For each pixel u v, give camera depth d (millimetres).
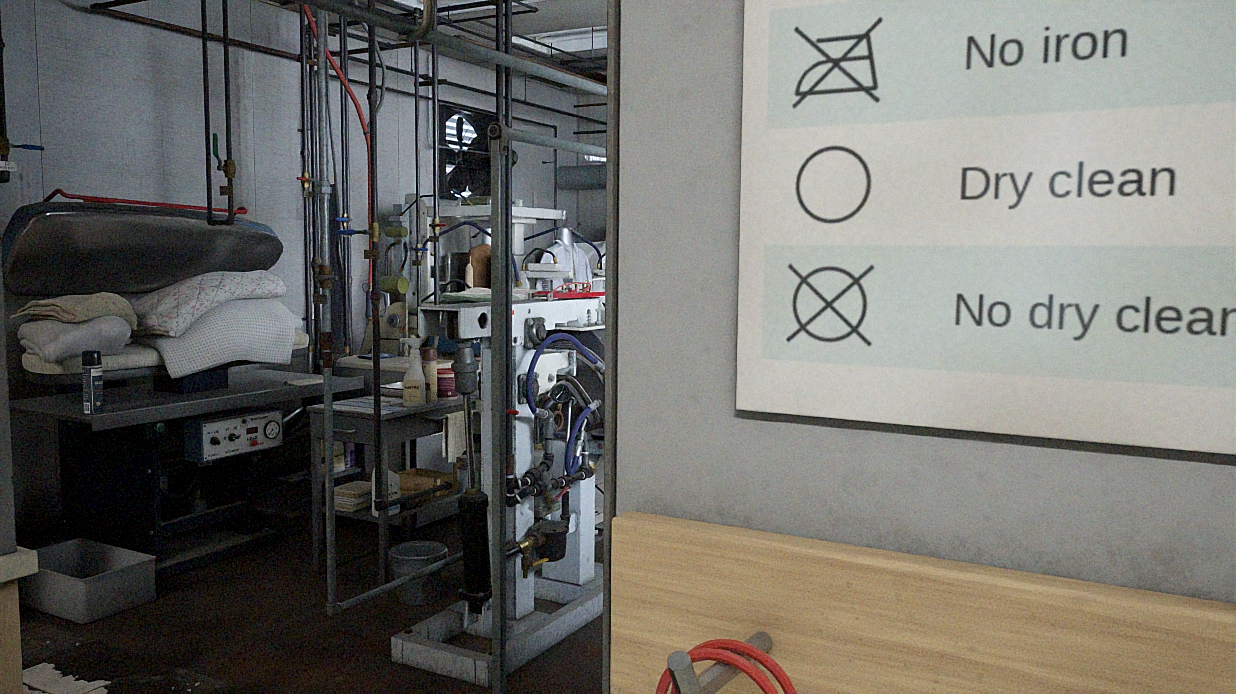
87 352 3403
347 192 4893
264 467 5674
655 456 415
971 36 336
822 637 363
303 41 4582
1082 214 323
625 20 406
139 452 3955
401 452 4458
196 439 3834
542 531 3268
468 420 3131
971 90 337
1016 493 345
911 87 347
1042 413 334
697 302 400
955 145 341
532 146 7953
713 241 394
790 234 373
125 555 3783
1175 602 310
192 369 3811
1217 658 301
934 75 343
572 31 6279
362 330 6329
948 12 339
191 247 4232
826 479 379
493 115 7379
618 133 414
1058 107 324
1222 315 306
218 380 4149
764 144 376
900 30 347
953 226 344
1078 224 324
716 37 387
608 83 410
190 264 4300
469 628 3396
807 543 371
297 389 4188
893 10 348
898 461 364
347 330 4694
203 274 4125
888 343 358
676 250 403
